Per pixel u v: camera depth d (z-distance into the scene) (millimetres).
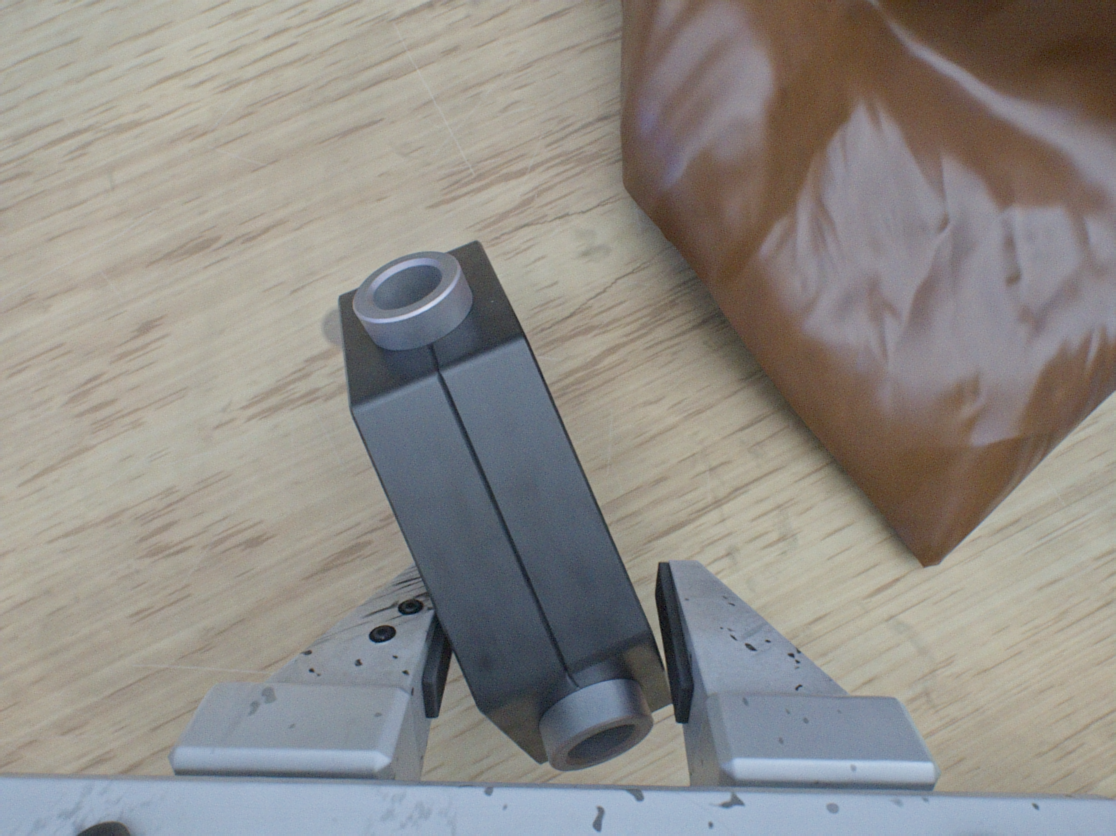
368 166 150
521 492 92
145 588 146
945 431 142
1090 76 153
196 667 147
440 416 91
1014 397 143
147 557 146
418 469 91
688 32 129
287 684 80
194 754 71
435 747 150
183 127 148
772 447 156
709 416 155
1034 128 159
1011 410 143
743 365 156
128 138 147
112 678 145
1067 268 150
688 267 155
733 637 95
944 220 147
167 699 146
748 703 79
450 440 91
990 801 62
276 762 71
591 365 153
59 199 146
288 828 58
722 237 129
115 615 146
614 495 153
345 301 111
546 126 153
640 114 135
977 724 158
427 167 151
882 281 144
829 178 139
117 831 55
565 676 93
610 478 153
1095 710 161
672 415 154
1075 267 150
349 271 150
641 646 94
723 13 128
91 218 146
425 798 61
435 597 91
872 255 144
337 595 149
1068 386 146
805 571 156
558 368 153
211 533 147
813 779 72
